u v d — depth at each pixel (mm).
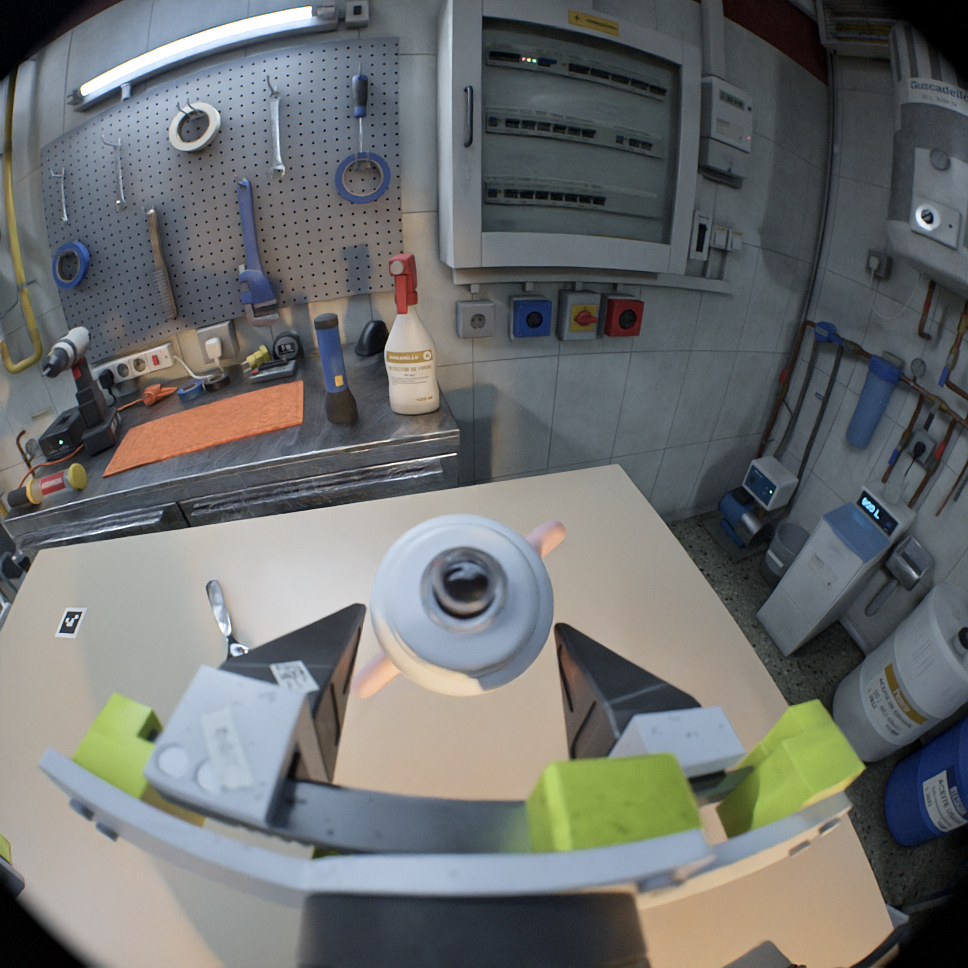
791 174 871
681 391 1329
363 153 615
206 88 436
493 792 255
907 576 811
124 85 325
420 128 670
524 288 961
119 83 313
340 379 585
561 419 1264
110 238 550
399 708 311
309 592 404
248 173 603
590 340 1119
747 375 1372
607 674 100
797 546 1415
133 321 690
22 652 264
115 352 710
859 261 911
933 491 813
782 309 1218
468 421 1178
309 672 83
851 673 952
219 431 607
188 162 532
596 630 373
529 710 311
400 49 530
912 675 619
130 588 380
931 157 301
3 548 823
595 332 1038
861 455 1119
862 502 984
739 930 131
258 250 699
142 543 442
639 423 1365
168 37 307
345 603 396
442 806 52
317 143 613
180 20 287
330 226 738
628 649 354
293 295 806
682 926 148
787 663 1132
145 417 679
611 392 1252
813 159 833
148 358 745
